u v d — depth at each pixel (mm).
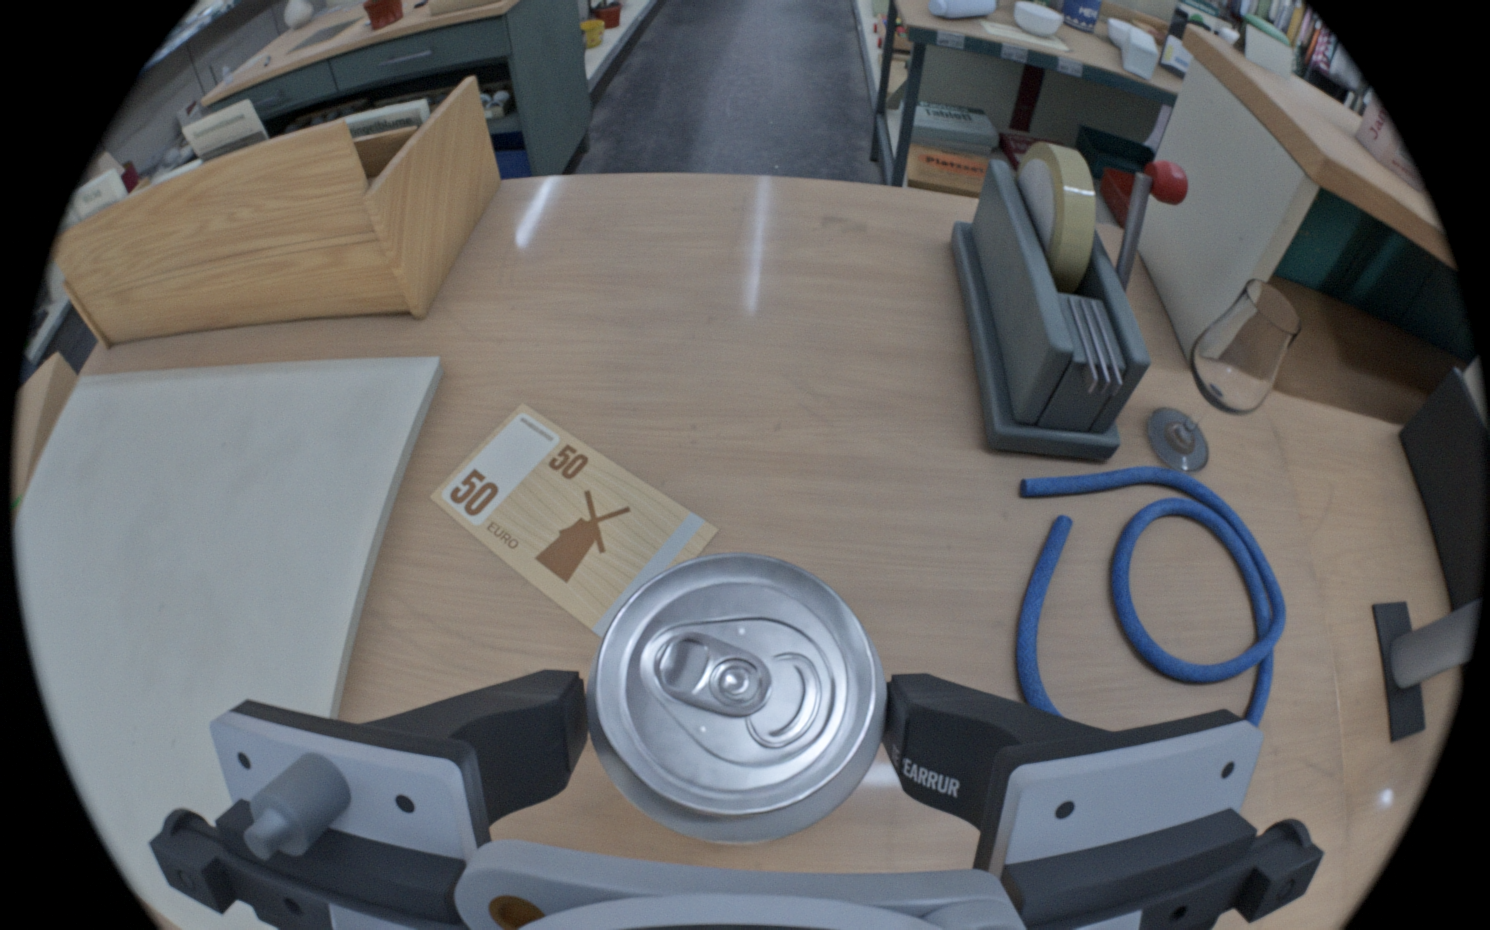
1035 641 291
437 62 1302
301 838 55
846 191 482
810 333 400
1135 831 70
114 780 216
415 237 378
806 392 376
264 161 287
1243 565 312
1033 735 102
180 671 260
